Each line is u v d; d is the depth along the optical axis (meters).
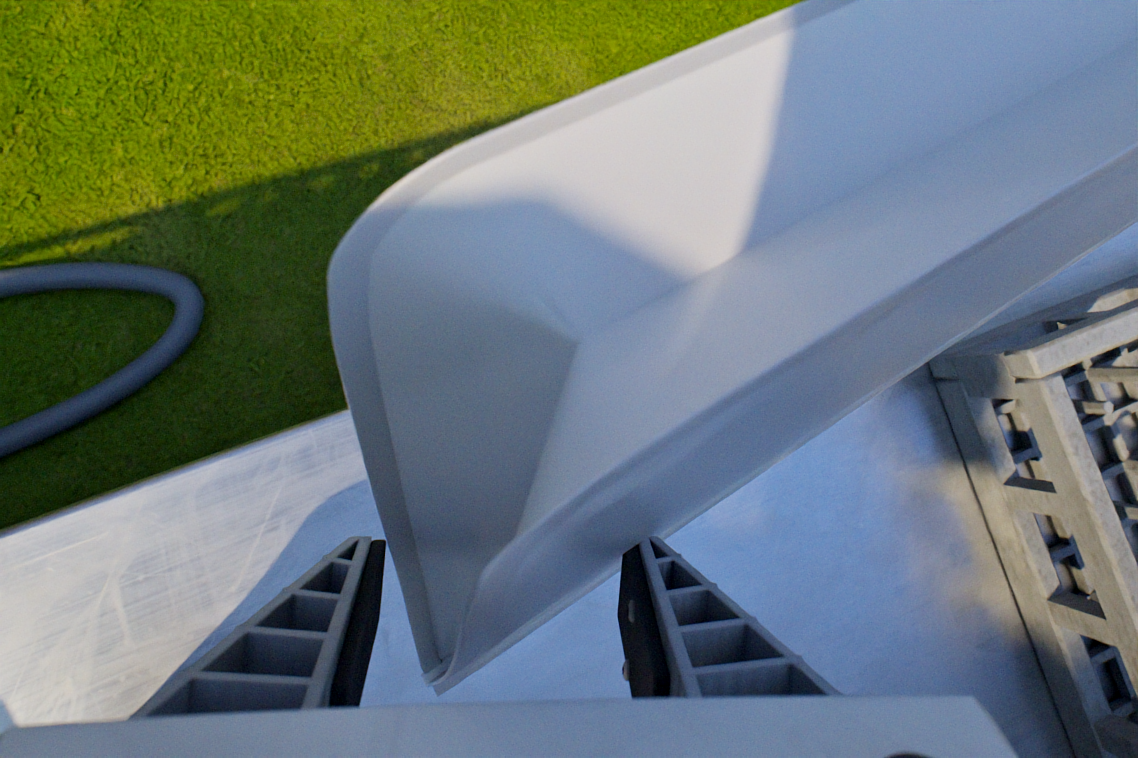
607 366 0.085
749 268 0.094
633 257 0.092
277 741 0.068
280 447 0.489
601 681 0.501
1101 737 0.529
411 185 0.080
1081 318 0.553
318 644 0.117
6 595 0.447
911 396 0.583
